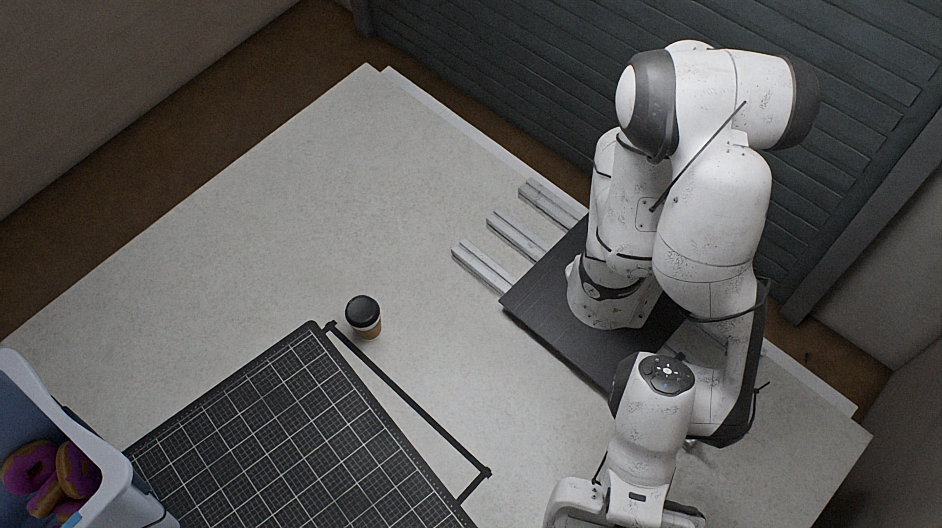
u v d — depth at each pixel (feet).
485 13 7.607
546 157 8.582
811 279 6.761
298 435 4.368
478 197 5.159
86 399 4.527
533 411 4.402
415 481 4.216
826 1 4.851
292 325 4.728
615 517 2.778
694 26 5.814
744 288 2.602
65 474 3.691
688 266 2.531
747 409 2.947
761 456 4.225
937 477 4.148
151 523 3.481
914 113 4.972
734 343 2.757
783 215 6.593
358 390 4.492
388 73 5.766
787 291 7.353
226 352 4.652
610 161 3.568
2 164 8.006
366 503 4.164
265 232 5.077
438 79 9.225
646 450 2.806
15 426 3.761
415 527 4.092
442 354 4.598
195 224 5.129
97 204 8.478
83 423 3.833
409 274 4.880
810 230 6.480
